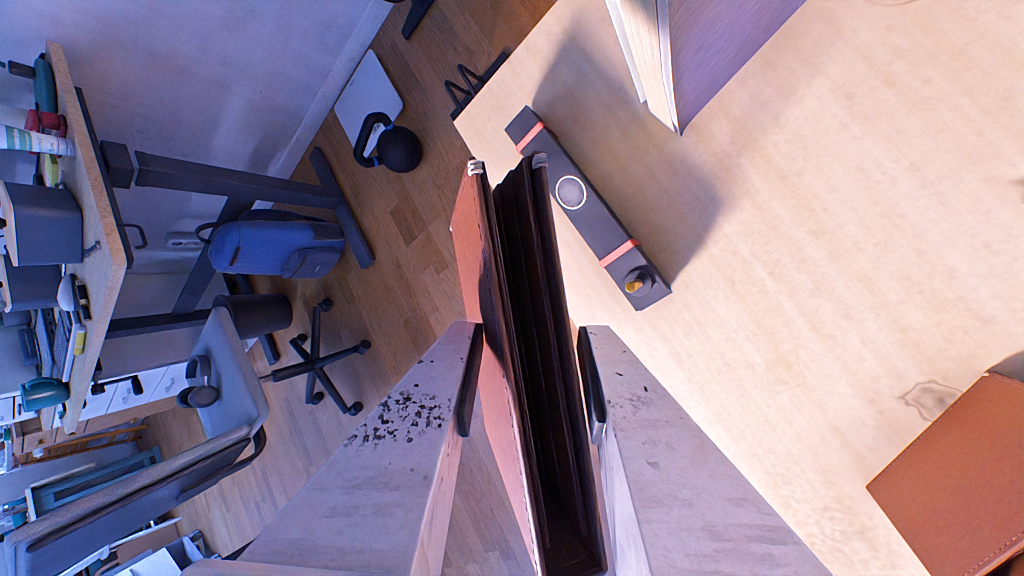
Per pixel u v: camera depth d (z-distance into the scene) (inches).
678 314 11.30
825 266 9.31
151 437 129.53
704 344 10.99
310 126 56.73
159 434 123.64
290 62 46.82
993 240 7.79
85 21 34.07
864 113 8.67
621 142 11.75
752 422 10.50
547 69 12.88
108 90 39.72
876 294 8.85
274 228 47.16
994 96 7.60
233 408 41.88
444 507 2.50
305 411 68.52
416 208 47.79
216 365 44.04
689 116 10.21
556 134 12.93
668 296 11.41
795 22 9.19
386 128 41.18
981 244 7.88
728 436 10.87
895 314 8.70
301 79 49.57
